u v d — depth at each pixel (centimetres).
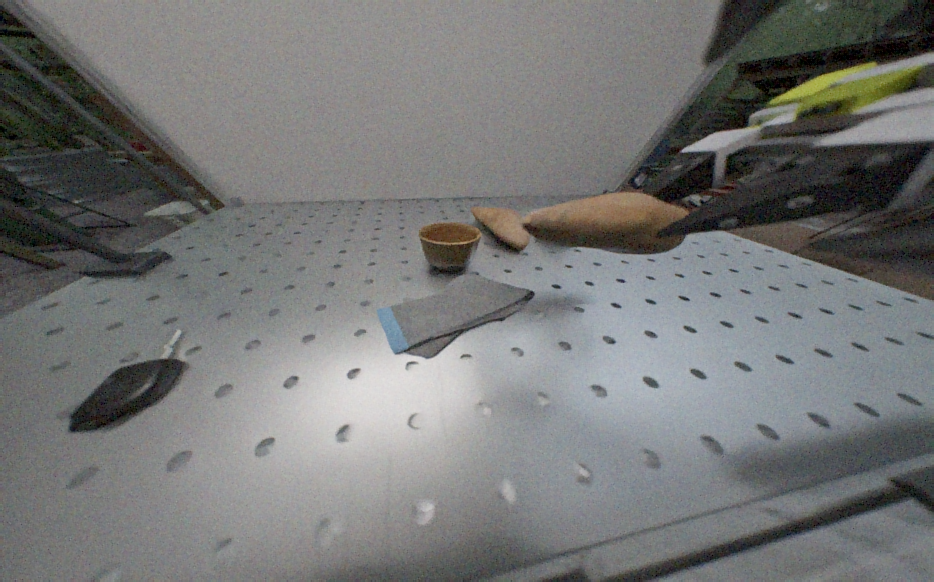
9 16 250.7
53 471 10.8
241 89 30.1
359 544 9.1
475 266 27.1
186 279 23.8
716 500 10.4
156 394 13.5
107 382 13.3
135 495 10.2
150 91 29.1
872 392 14.9
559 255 29.8
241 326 18.5
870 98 8.8
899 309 22.0
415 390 14.4
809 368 16.3
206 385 14.4
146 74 27.7
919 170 7.4
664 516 9.9
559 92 35.7
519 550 9.1
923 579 6.6
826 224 258.7
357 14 25.9
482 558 8.9
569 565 8.4
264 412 13.1
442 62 30.6
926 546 7.1
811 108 10.1
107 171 297.1
